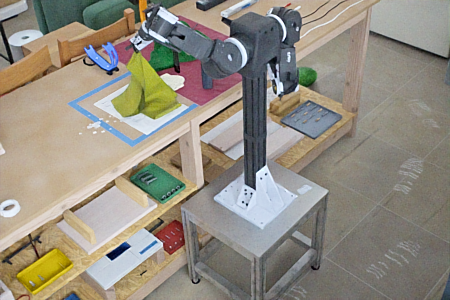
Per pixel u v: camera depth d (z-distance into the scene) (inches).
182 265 99.92
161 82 82.44
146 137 77.55
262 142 81.70
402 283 98.78
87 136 78.17
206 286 99.67
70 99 85.25
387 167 121.91
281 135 117.37
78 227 82.78
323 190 90.38
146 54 94.67
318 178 119.97
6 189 70.49
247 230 84.41
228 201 88.64
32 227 70.34
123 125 79.83
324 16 103.08
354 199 114.86
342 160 124.13
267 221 85.12
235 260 103.89
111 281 87.52
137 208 87.59
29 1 191.70
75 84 88.39
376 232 107.93
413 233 107.44
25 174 72.53
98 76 89.96
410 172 120.49
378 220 110.27
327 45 162.55
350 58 118.81
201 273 96.01
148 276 93.43
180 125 80.08
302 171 121.82
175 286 99.89
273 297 90.97
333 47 161.57
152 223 102.50
